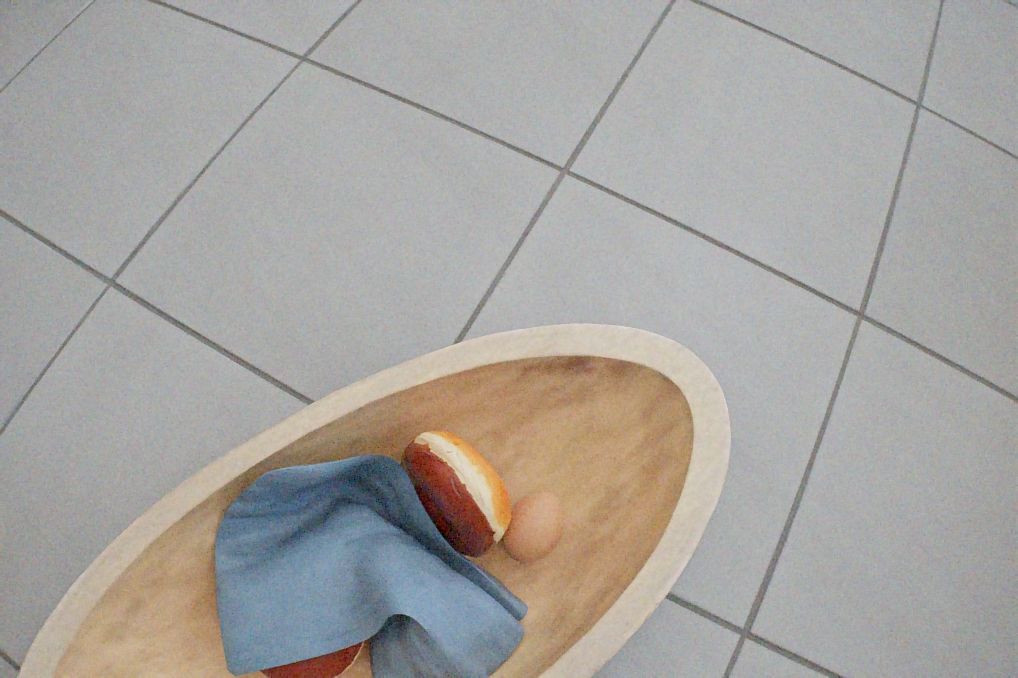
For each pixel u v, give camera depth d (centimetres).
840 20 90.0
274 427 54.0
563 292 70.8
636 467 57.3
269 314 68.5
